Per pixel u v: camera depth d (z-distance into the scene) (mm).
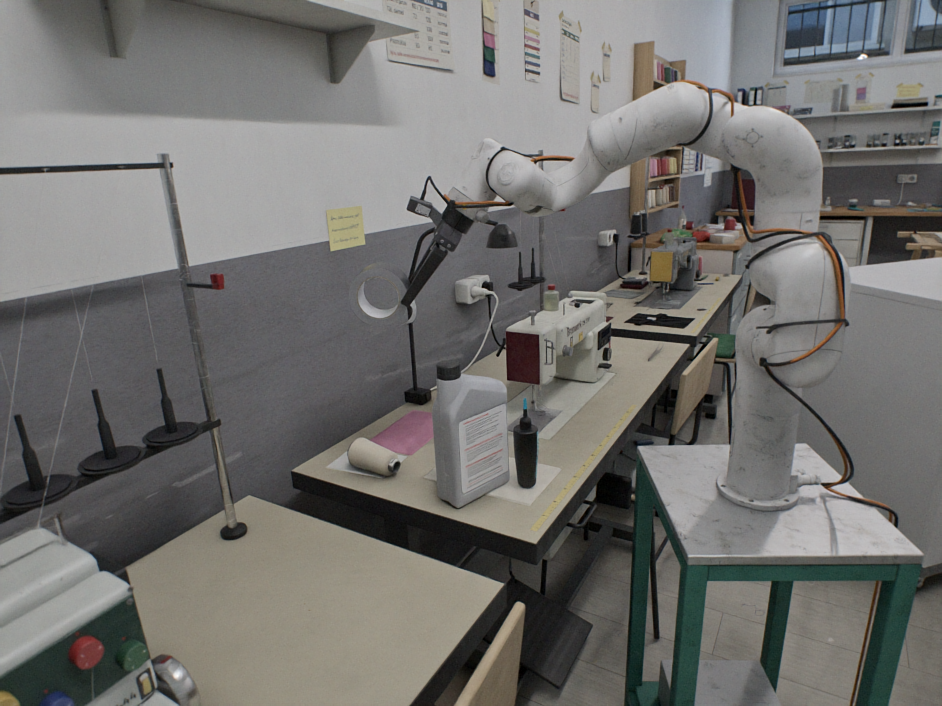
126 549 994
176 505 1067
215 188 1060
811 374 806
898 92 4982
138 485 1000
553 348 1347
